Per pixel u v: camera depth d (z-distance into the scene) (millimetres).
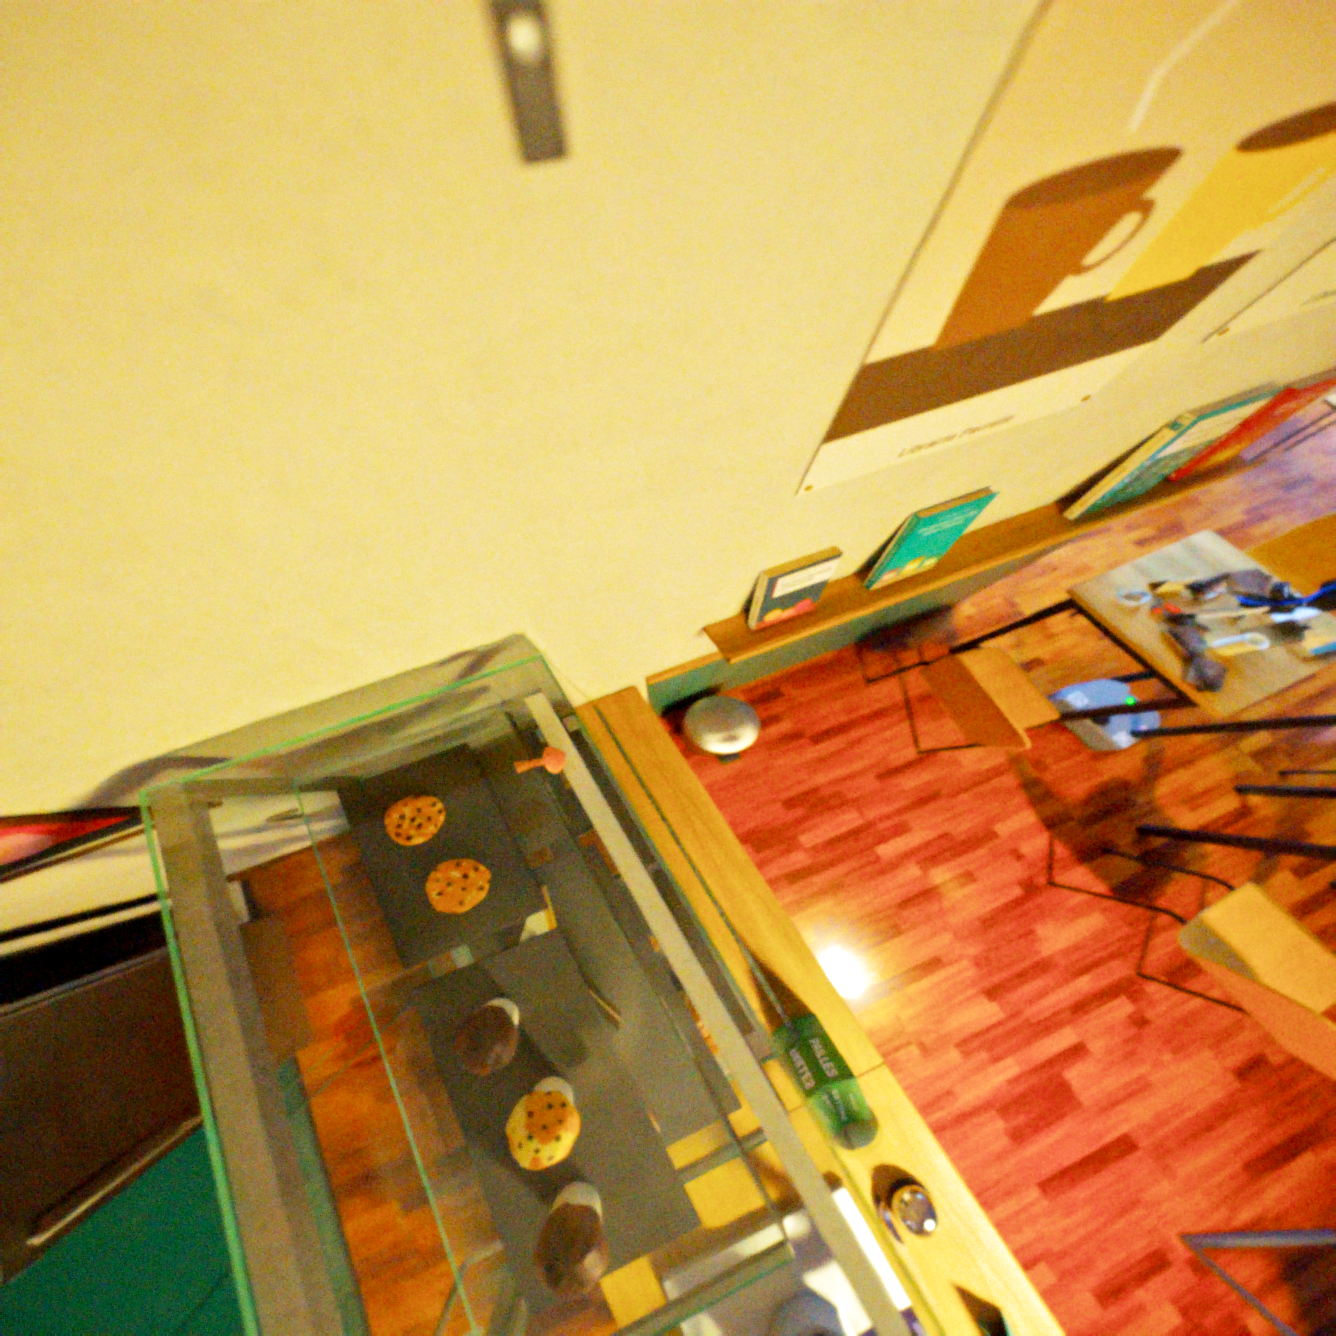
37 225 140
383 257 178
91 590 275
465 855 609
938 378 390
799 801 1928
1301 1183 1473
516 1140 451
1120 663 2151
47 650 308
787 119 185
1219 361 595
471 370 234
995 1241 794
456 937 574
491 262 193
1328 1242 1404
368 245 173
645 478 375
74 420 191
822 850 1856
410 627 464
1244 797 1920
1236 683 1355
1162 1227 1438
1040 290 332
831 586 918
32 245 143
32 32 112
